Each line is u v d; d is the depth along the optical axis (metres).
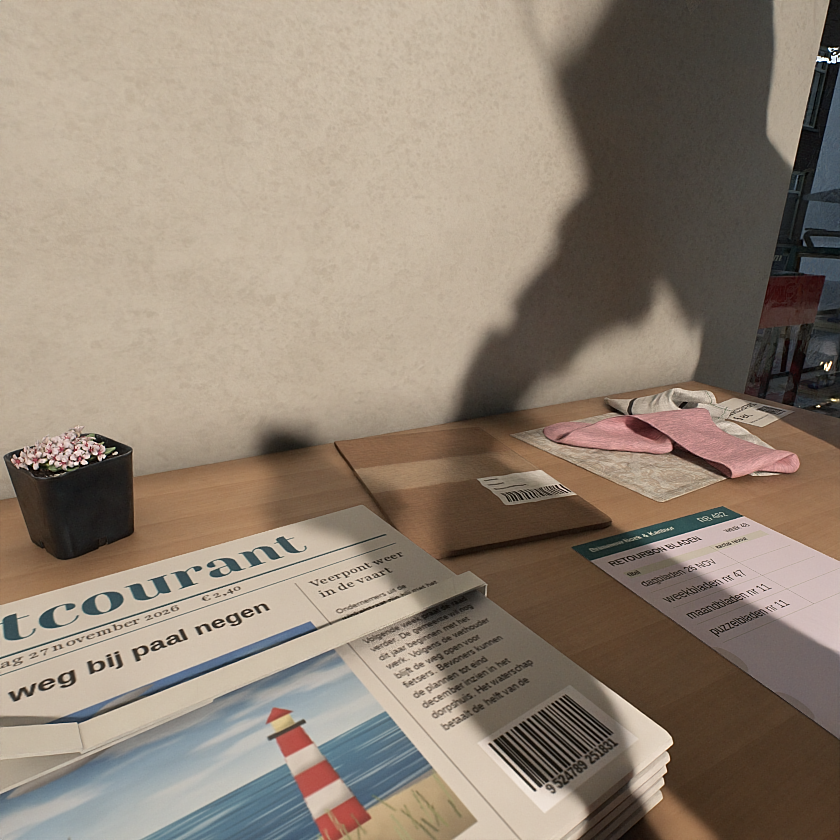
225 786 0.178
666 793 0.215
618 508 0.436
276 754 0.189
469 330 0.601
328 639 0.232
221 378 0.480
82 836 0.162
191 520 0.396
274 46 0.430
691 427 0.567
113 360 0.433
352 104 0.472
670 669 0.277
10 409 0.408
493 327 0.616
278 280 0.481
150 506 0.413
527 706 0.212
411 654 0.236
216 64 0.414
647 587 0.339
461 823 0.170
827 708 0.256
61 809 0.169
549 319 0.656
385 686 0.219
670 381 0.812
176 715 0.196
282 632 0.246
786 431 0.625
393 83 0.485
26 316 0.397
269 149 0.449
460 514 0.409
